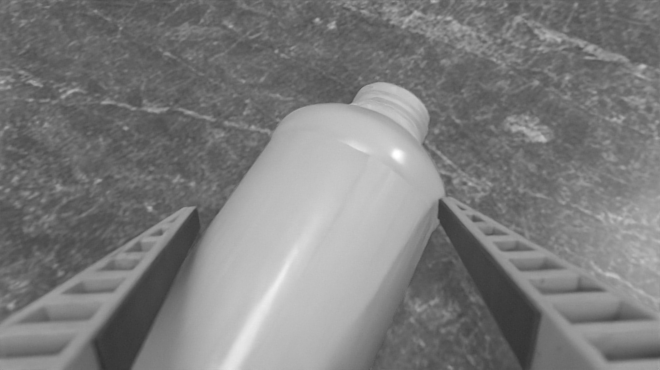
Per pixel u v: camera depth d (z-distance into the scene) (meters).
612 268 0.218
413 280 0.212
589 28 0.293
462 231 0.132
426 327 0.202
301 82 0.265
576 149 0.249
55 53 0.269
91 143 0.241
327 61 0.273
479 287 0.120
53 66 0.264
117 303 0.093
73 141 0.241
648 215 0.232
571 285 0.102
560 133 0.254
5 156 0.235
